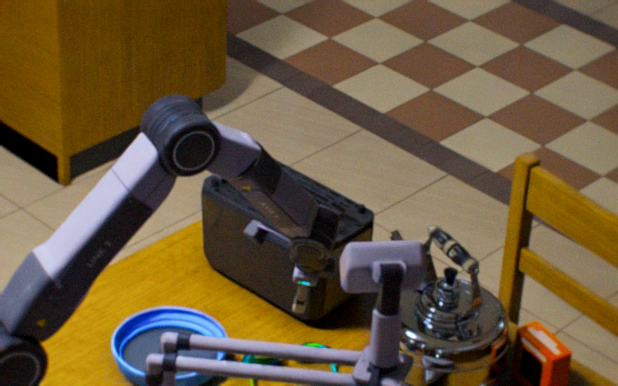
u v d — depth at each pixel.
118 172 2.197
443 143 4.839
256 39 5.287
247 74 5.110
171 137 2.153
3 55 4.545
